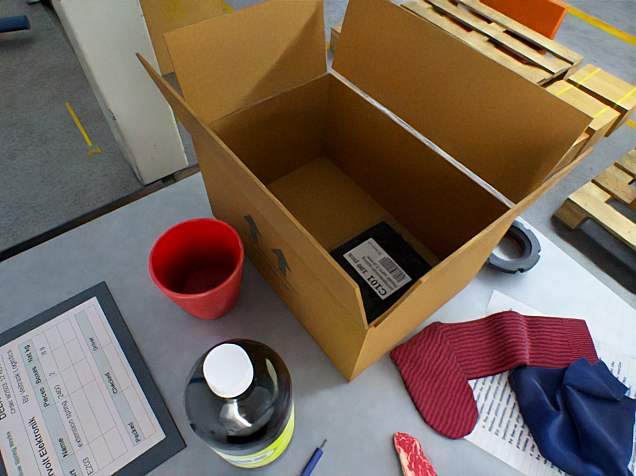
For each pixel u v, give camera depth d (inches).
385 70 19.45
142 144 25.42
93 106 32.72
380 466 16.80
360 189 25.41
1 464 16.20
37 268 21.67
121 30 20.12
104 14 19.17
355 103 21.67
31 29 39.36
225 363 10.13
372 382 18.80
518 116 15.52
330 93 23.02
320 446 17.17
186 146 30.33
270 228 16.51
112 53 20.62
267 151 23.24
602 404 18.21
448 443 17.39
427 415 17.84
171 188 25.26
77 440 16.78
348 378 18.39
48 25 39.86
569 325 20.54
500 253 23.24
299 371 18.99
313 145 25.60
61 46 37.71
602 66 93.42
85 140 30.38
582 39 100.33
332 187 25.43
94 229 23.28
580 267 22.86
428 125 18.67
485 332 20.13
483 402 18.38
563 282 22.25
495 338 19.73
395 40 18.48
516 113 15.54
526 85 14.93
